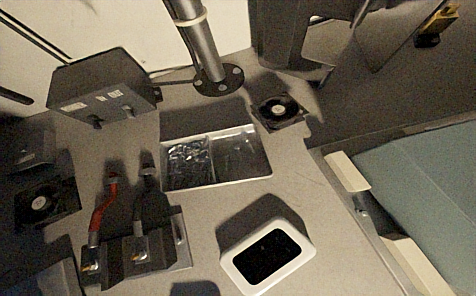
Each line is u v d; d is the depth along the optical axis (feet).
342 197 0.600
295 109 0.765
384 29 0.718
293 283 0.547
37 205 0.775
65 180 0.883
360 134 0.706
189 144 0.807
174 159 0.818
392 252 0.502
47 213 0.834
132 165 0.858
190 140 0.802
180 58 1.027
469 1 0.887
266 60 0.903
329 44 0.946
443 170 0.357
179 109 0.956
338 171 0.598
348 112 0.756
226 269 0.560
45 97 1.075
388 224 0.544
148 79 1.025
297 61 0.793
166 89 1.046
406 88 0.752
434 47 0.812
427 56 0.799
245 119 0.844
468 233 0.331
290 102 0.778
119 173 0.852
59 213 0.734
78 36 0.788
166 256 0.571
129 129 0.965
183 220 0.689
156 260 0.565
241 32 0.956
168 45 0.930
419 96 0.726
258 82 0.929
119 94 0.774
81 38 0.799
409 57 0.815
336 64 0.880
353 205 0.584
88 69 0.808
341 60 0.884
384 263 0.515
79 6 0.685
